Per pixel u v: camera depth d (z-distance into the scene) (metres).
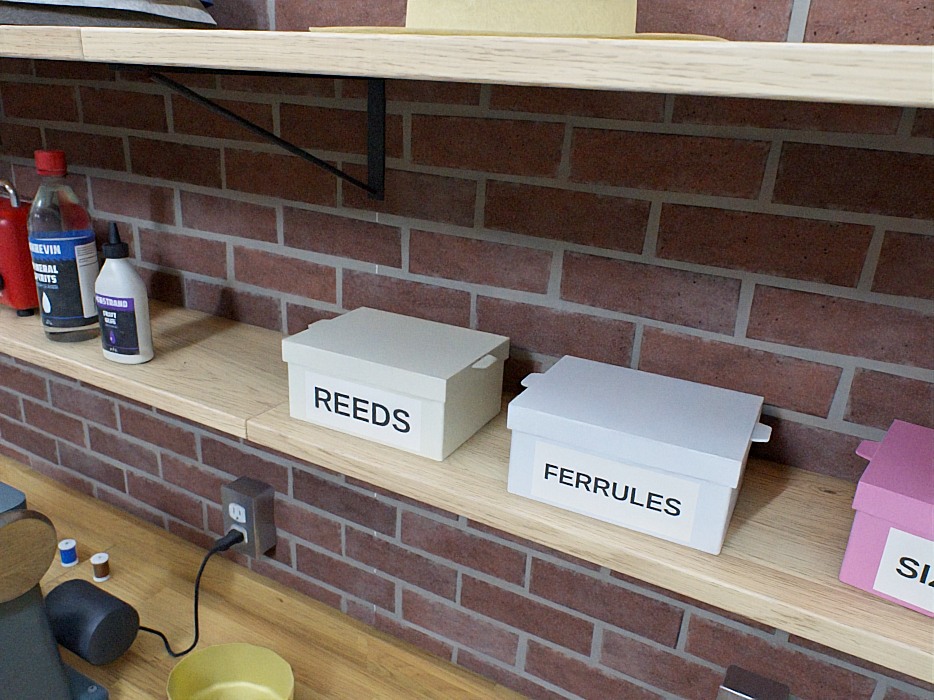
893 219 0.657
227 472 1.224
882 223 0.663
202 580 1.318
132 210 1.157
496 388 0.825
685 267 0.760
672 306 0.774
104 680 1.118
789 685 0.832
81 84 1.134
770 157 0.692
